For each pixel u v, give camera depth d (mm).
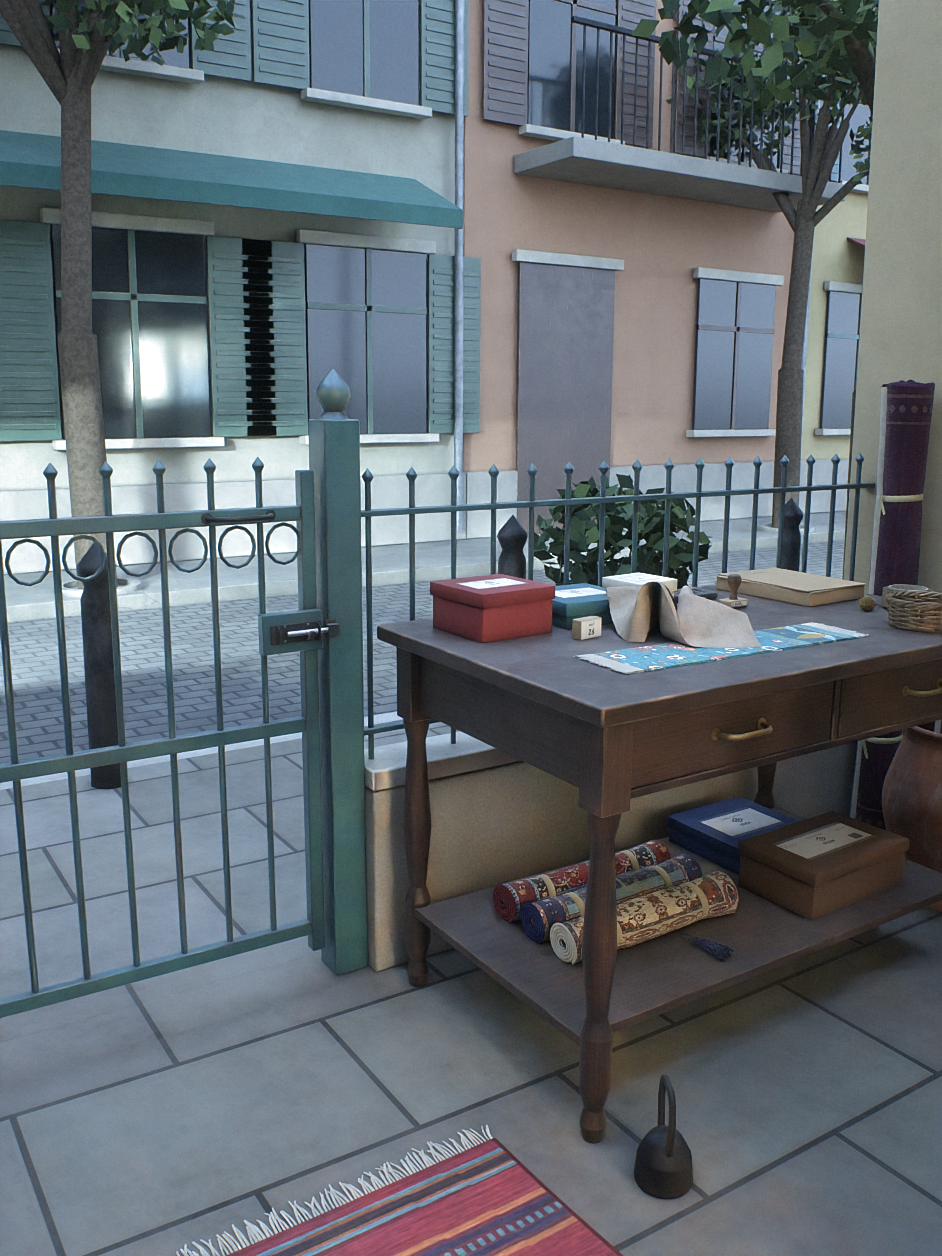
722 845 2467
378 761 2346
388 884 2355
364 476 2235
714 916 2228
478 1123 1878
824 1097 1947
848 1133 1848
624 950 2102
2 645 1907
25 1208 1660
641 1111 1911
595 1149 1812
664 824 2788
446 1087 1979
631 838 2732
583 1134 1831
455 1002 2263
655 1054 2082
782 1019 2200
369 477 2235
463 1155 1789
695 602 2100
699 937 2121
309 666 2229
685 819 2596
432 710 2142
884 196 2985
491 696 1955
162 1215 1652
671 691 1707
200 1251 1578
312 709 2249
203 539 2075
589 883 1743
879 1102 1931
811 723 1942
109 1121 1871
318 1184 1725
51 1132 1839
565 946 2096
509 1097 1950
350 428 2162
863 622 2247
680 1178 1694
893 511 2895
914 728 2640
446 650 1984
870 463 3119
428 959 2439
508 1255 1574
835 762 3131
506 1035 2145
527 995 1941
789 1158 1787
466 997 2283
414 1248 1586
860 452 3144
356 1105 1925
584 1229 1625
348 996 2284
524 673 1816
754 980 2351
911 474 2860
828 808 3150
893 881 2376
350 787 2301
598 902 1734
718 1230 1628
